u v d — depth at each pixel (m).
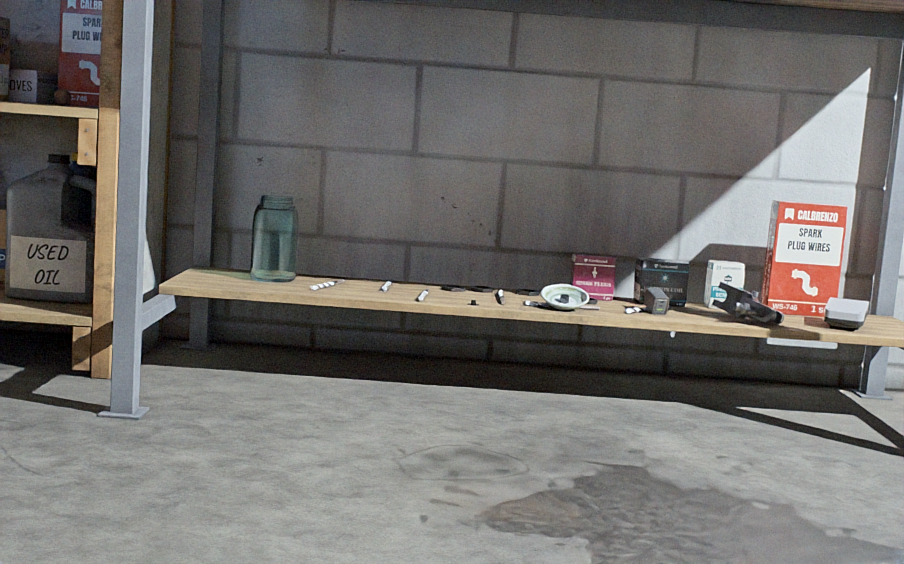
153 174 2.492
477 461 1.904
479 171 2.637
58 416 1.989
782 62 2.600
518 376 2.573
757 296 2.419
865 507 1.810
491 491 1.754
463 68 2.605
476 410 2.241
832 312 2.326
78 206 2.455
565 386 2.507
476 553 1.497
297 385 2.338
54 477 1.673
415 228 2.655
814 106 2.612
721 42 2.594
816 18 2.512
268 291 2.300
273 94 2.615
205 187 2.564
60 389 2.171
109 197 2.224
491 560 1.477
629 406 2.366
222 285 2.334
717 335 2.685
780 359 2.695
